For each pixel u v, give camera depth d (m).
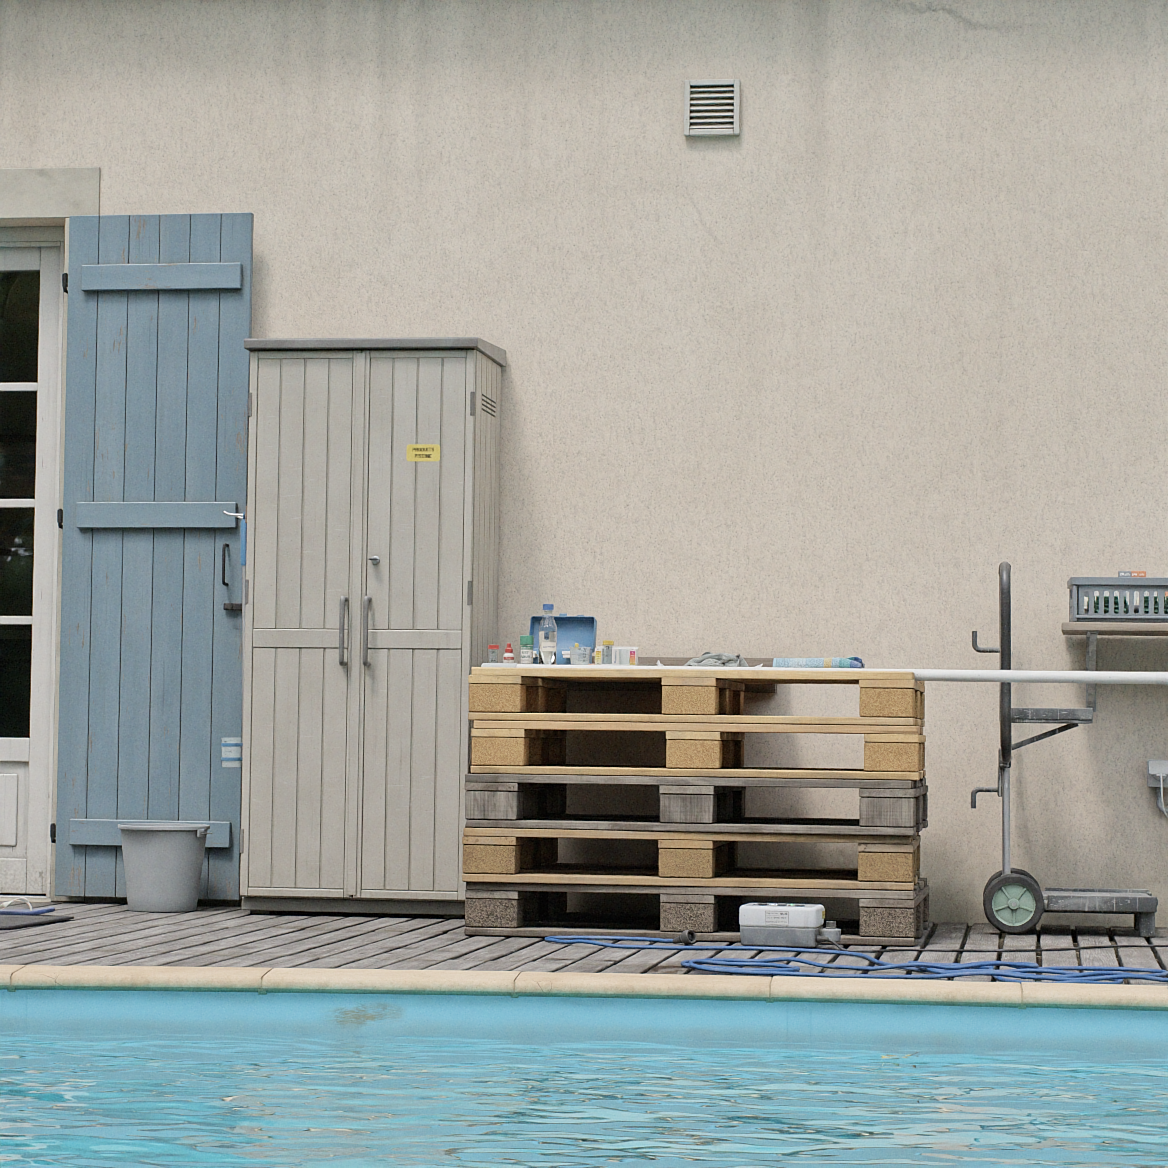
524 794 8.263
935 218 8.963
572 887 7.907
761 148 9.054
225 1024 6.201
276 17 9.308
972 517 8.901
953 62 8.978
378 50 9.253
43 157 9.402
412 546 8.691
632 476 9.064
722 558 9.009
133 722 9.184
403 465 8.707
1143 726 8.794
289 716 8.721
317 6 9.290
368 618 8.700
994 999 6.083
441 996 6.201
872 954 7.467
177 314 9.225
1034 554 8.867
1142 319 8.854
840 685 8.936
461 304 9.172
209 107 9.327
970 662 8.880
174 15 9.359
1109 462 8.847
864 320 8.980
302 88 9.284
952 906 8.852
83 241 9.291
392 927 8.254
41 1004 6.192
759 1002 6.163
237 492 9.161
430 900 8.657
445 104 9.212
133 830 8.788
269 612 8.746
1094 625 8.446
